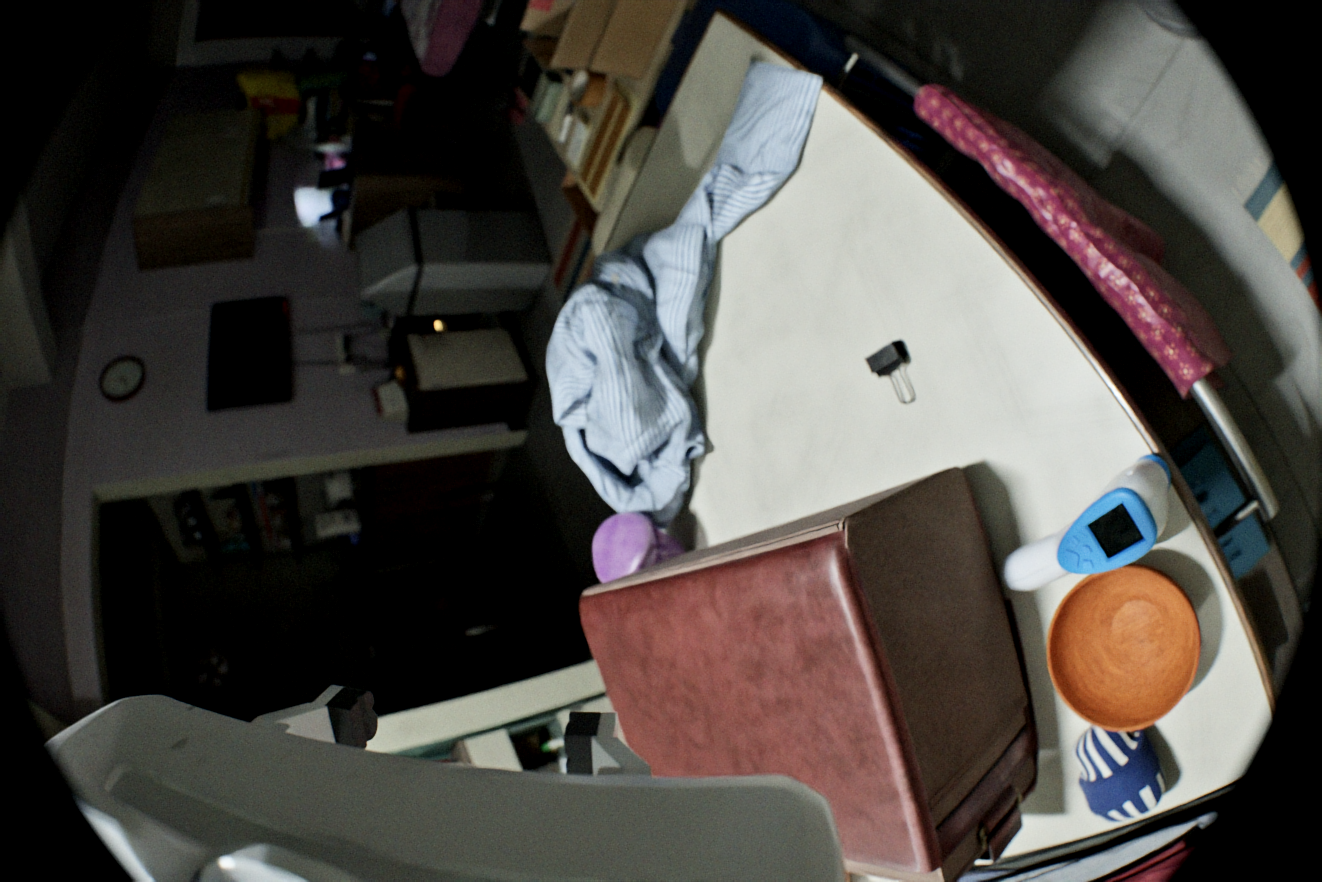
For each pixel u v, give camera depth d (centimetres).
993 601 40.6
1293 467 59.5
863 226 51.4
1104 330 78.7
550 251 273.3
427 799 11.6
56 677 143.0
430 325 303.8
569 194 208.6
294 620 387.6
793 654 38.3
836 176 52.9
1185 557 30.3
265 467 248.2
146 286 267.4
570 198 207.0
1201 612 28.9
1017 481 42.1
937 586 37.6
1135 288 38.3
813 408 59.4
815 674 36.9
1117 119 79.0
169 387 243.0
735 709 44.6
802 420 60.8
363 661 369.2
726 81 62.7
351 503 341.8
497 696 190.2
